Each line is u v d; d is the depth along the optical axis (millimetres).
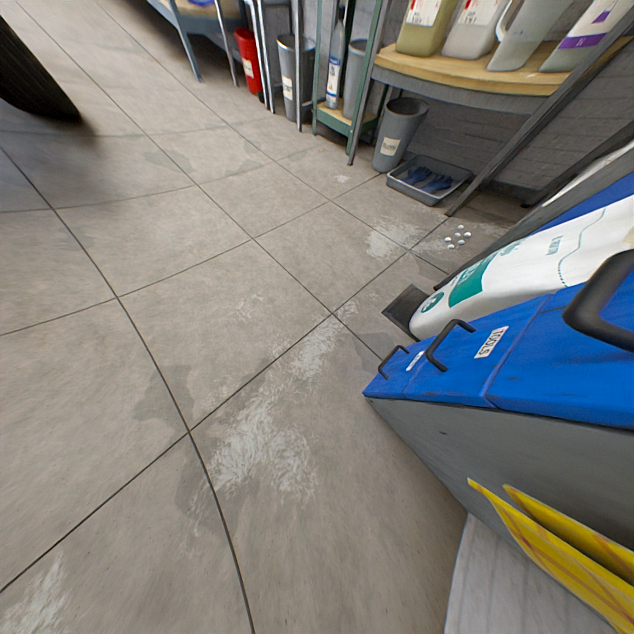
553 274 310
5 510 403
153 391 488
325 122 1281
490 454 225
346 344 582
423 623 357
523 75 723
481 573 360
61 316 583
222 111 1439
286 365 538
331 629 346
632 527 166
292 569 364
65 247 710
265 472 418
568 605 306
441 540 395
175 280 672
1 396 484
